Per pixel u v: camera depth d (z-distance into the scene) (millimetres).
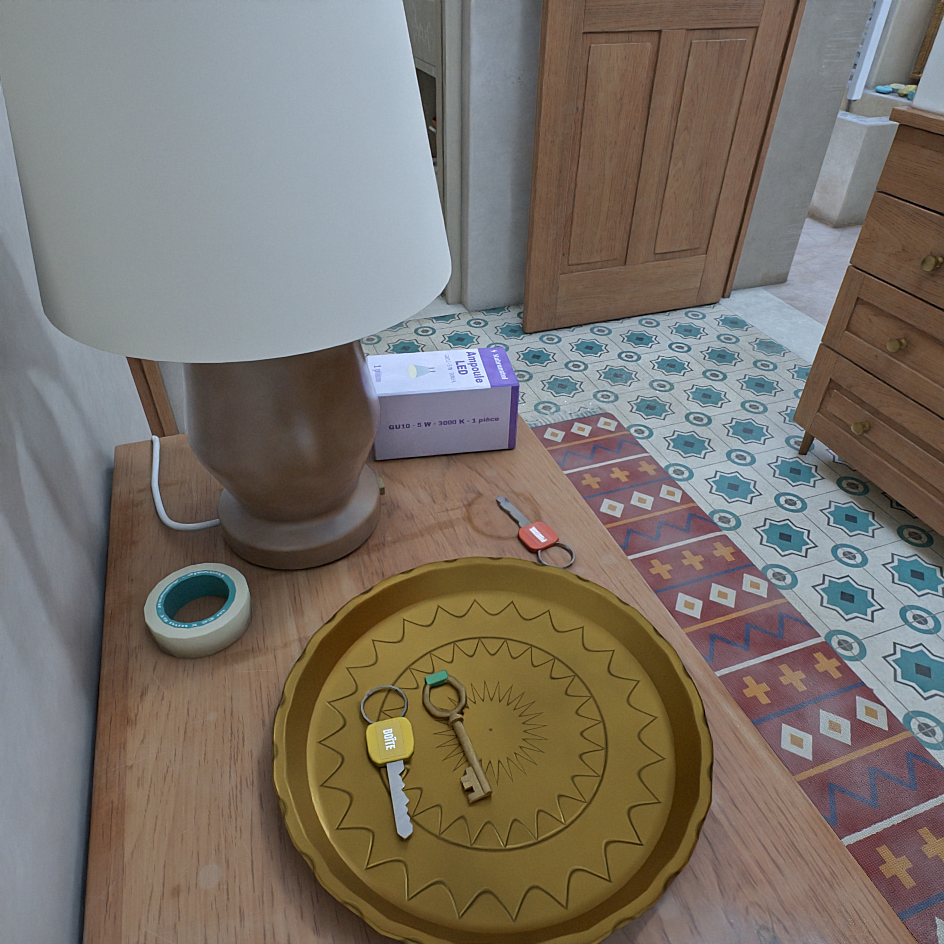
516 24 2075
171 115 255
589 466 1851
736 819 334
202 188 267
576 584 424
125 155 262
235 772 349
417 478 537
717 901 305
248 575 455
